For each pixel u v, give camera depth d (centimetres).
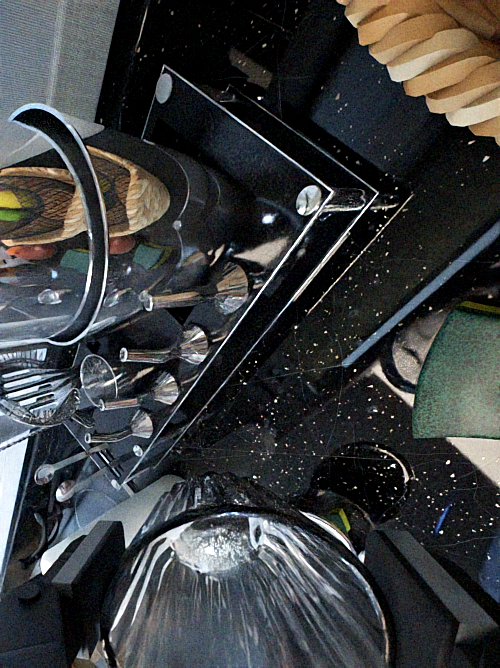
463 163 16.4
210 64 21.3
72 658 8.1
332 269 21.9
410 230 18.7
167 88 18.2
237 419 31.8
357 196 18.1
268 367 27.7
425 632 6.4
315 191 15.8
